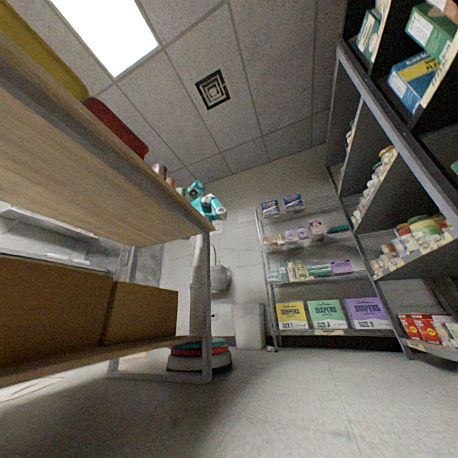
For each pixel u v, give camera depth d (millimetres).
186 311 2425
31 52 493
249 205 2675
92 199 905
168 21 1505
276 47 1661
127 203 947
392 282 1704
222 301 2279
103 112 651
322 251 2036
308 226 2041
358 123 1136
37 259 1719
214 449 450
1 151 654
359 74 999
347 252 1935
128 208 988
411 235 955
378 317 1485
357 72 1040
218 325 2185
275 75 1838
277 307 1808
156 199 846
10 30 462
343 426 526
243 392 757
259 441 469
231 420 562
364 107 1054
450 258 910
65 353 581
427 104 654
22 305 515
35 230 2189
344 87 1347
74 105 526
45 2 1424
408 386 812
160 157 2670
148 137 2376
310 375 941
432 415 589
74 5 1442
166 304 1018
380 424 538
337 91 1366
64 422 643
